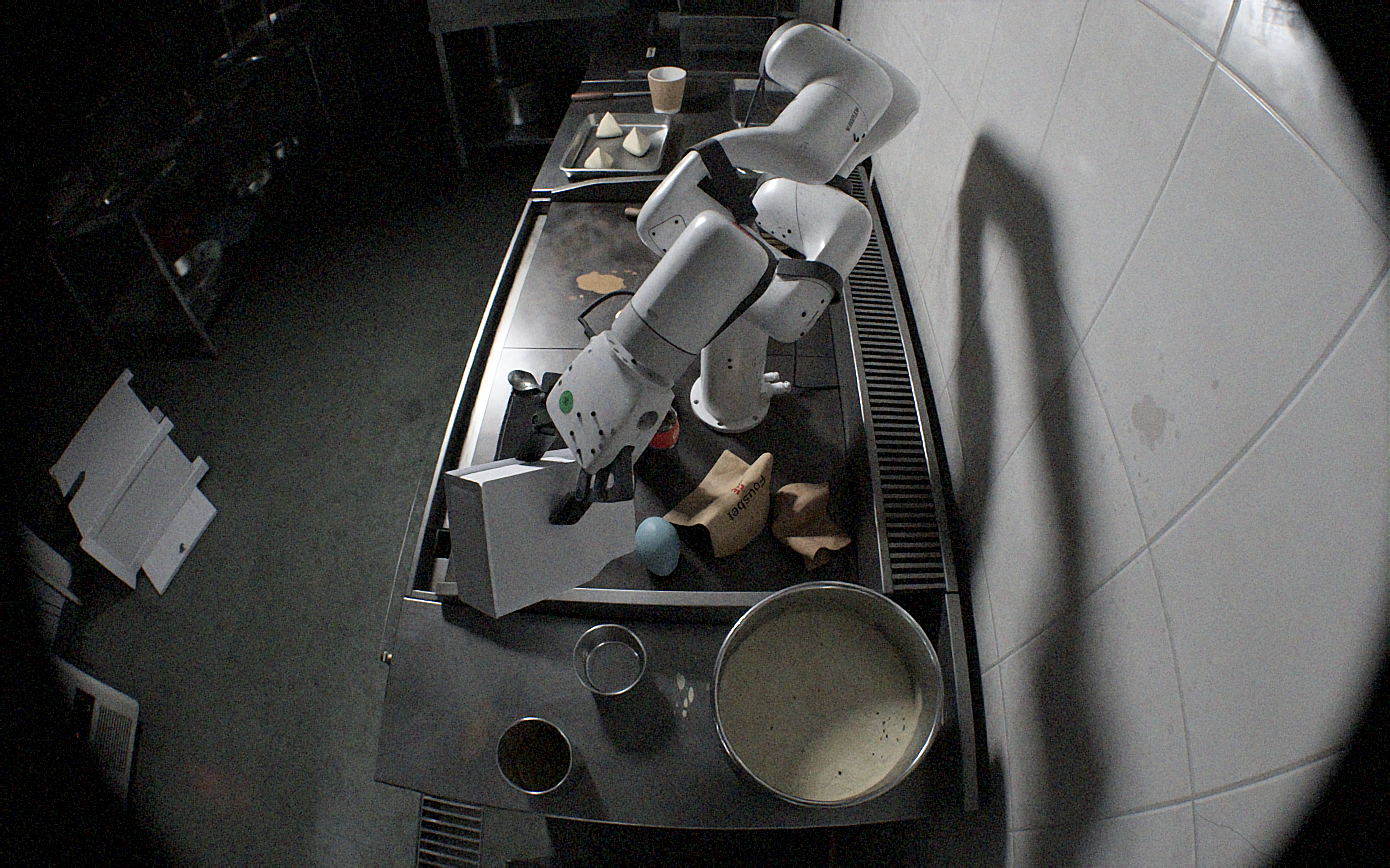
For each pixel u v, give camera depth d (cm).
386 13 345.3
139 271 224.6
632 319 52.0
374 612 161.8
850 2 141.2
